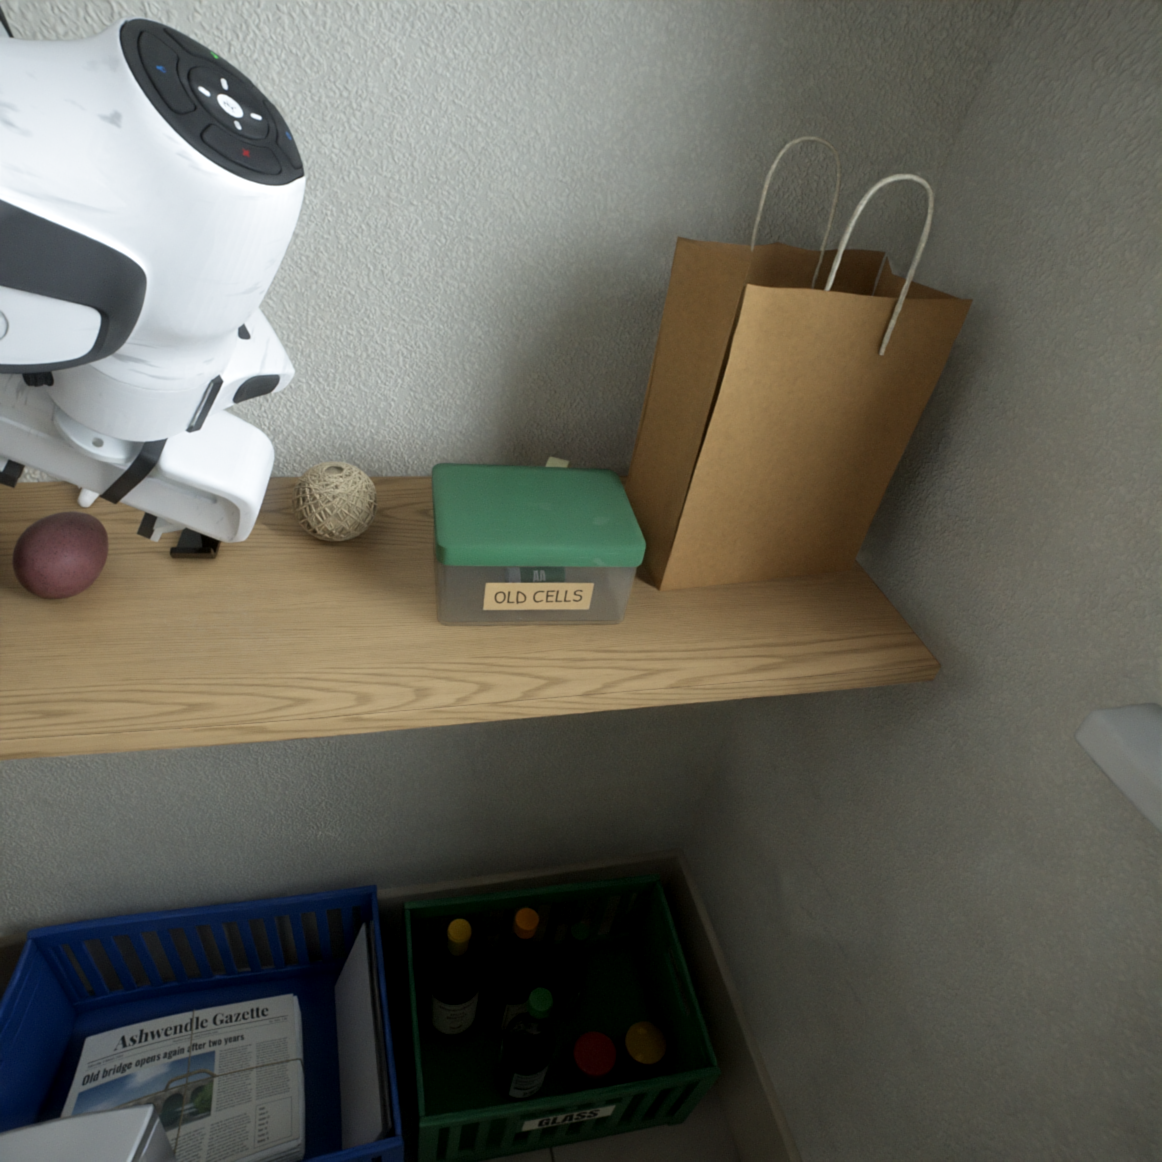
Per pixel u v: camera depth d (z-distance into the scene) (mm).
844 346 565
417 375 695
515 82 565
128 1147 408
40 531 529
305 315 639
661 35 565
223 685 523
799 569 710
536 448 771
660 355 633
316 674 542
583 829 1230
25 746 468
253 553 634
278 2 503
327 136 559
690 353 613
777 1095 1039
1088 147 555
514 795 1130
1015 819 641
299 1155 1025
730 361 536
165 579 595
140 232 282
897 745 792
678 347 618
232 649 549
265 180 290
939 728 731
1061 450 585
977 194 648
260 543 645
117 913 1096
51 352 298
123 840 997
